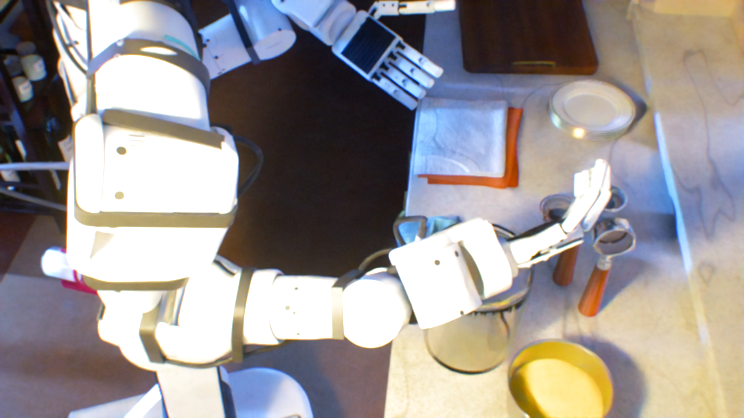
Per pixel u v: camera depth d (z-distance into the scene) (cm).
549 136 158.4
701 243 131.8
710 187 140.9
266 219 266.6
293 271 250.8
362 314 88.0
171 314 90.5
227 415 138.3
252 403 176.0
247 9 122.0
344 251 256.4
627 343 124.2
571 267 128.6
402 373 120.8
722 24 176.4
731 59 167.3
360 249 257.0
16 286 247.6
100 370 226.2
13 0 214.6
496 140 155.0
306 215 267.7
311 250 256.8
